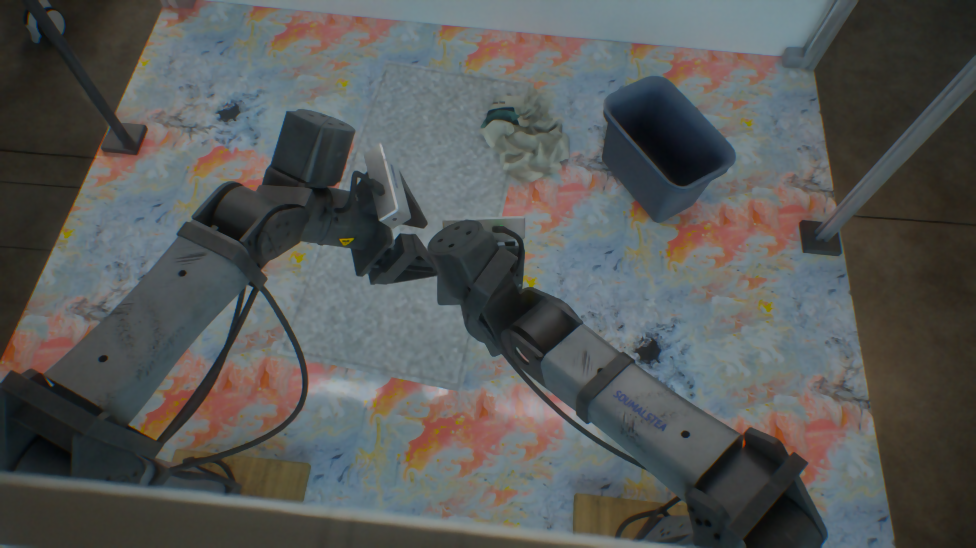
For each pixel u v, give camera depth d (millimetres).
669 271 1113
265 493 917
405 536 96
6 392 497
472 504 934
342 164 683
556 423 990
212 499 98
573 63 1321
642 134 1213
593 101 1278
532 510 933
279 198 649
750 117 1270
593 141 1233
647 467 559
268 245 610
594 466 963
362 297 1070
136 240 1111
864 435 995
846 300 1097
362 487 940
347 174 1179
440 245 672
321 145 644
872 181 986
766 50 1334
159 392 995
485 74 1301
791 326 1073
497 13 1320
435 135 1224
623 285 1098
